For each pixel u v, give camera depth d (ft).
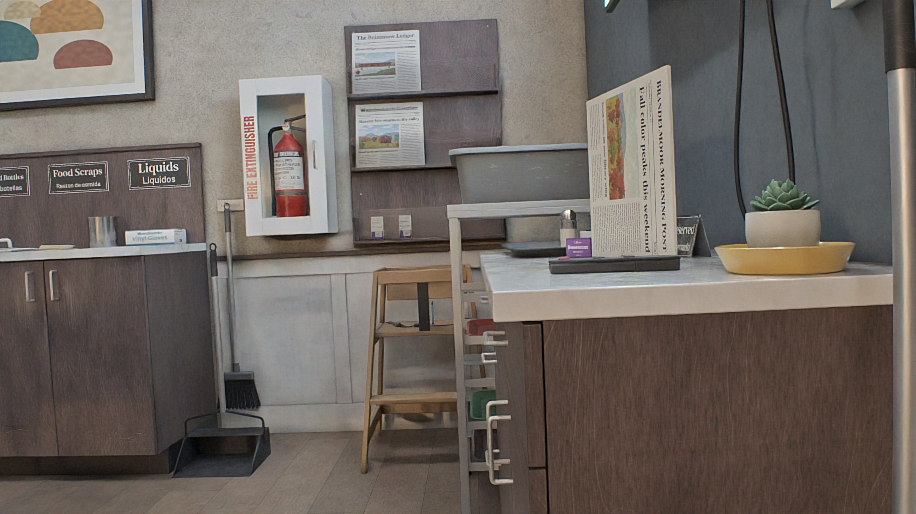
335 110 9.595
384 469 8.089
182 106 9.632
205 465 8.404
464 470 6.388
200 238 9.616
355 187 9.584
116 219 9.291
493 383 6.430
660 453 2.280
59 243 9.657
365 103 9.531
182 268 8.844
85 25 9.513
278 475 8.005
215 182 9.670
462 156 6.422
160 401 8.033
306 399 9.767
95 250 7.716
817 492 2.276
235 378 9.544
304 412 9.740
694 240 3.745
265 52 9.577
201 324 9.390
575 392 2.276
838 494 2.275
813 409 2.264
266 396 9.776
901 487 1.625
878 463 2.268
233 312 9.533
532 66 9.519
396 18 9.524
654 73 3.261
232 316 9.530
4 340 7.819
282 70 9.584
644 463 2.282
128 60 9.524
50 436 7.859
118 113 9.652
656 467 2.282
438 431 9.561
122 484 7.829
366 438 8.002
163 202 9.603
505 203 6.261
